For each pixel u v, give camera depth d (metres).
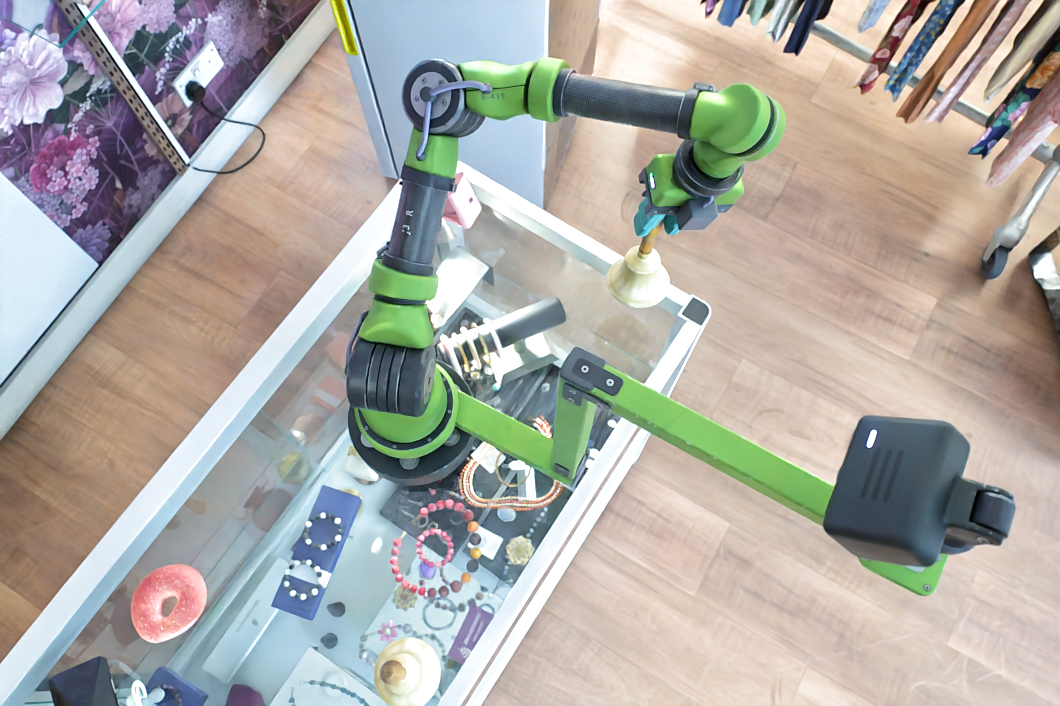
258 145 2.414
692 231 2.304
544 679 1.926
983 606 1.967
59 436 2.133
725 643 1.947
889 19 2.530
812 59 2.486
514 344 1.482
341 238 2.311
